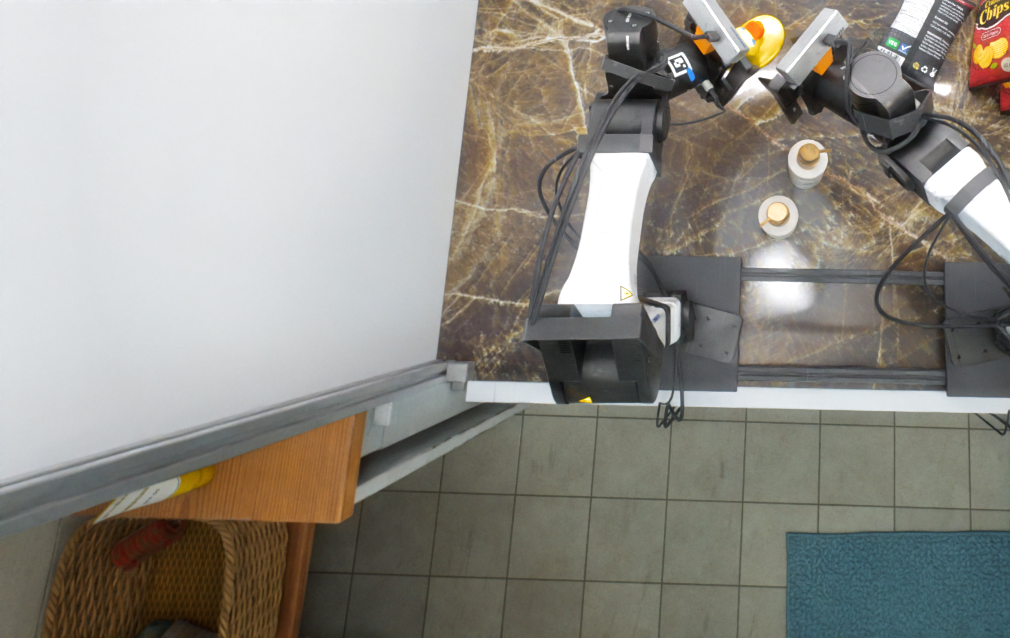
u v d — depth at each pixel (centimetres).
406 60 94.0
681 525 181.6
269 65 69.4
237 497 99.8
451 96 106.7
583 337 57.7
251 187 67.4
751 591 178.6
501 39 113.7
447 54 105.1
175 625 128.3
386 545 180.3
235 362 65.9
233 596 123.9
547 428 186.1
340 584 178.5
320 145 77.2
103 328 53.1
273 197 70.3
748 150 110.3
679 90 81.2
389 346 91.5
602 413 187.0
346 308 82.4
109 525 136.5
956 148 72.3
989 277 104.0
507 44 113.5
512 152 110.0
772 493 183.3
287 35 71.8
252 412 67.0
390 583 178.6
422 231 99.1
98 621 129.7
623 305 59.5
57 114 49.4
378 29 87.5
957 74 112.9
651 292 91.1
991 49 106.0
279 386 71.7
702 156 110.0
